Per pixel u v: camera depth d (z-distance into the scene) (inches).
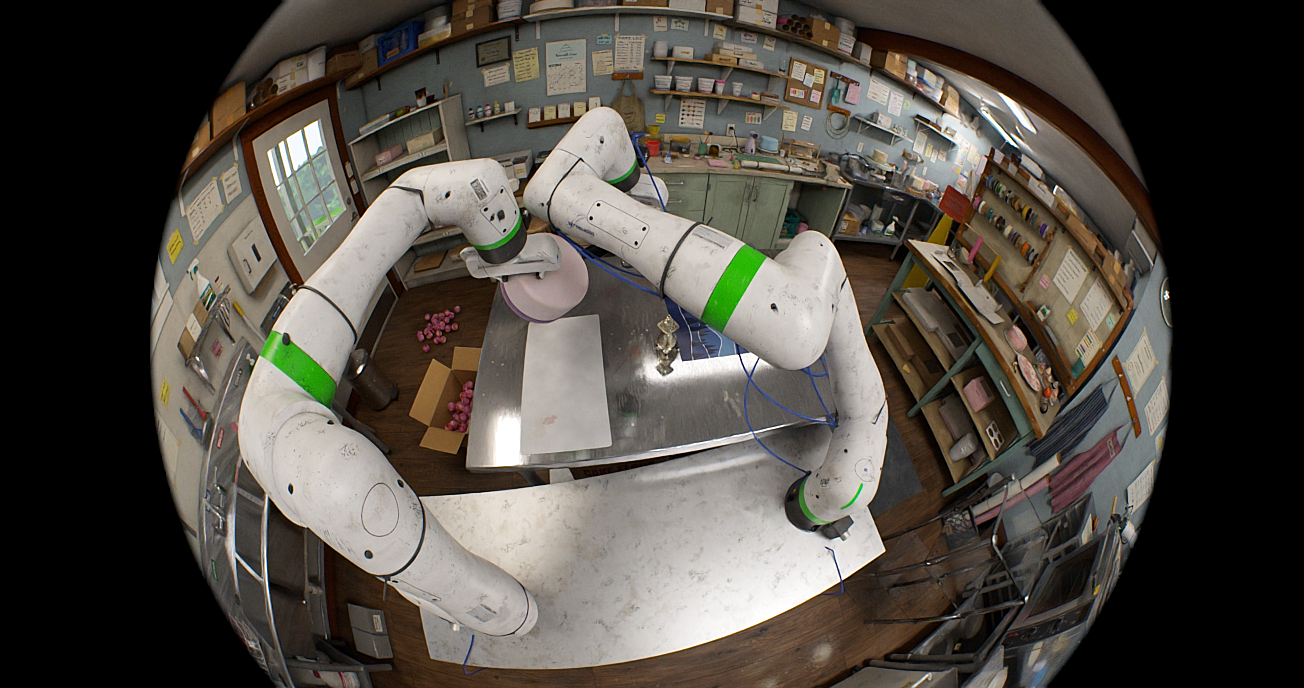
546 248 22.27
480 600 10.34
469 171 13.84
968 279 54.39
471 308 88.45
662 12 54.90
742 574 23.61
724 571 23.85
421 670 25.30
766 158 88.86
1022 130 42.80
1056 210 24.62
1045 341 35.92
